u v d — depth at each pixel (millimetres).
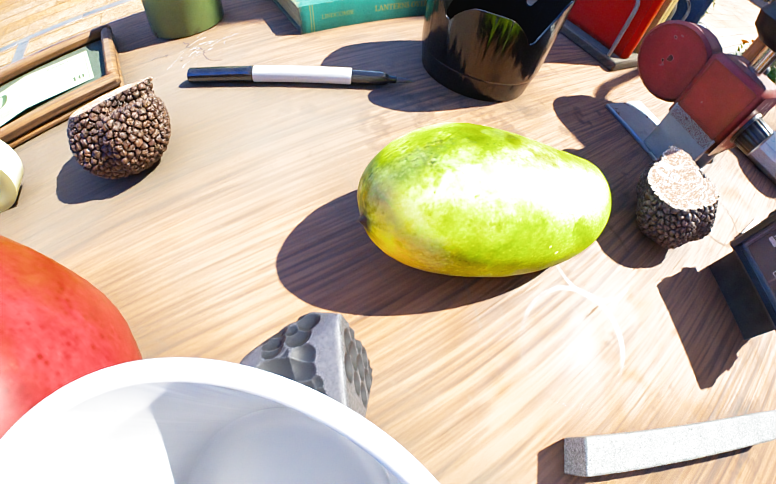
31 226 148
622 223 194
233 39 255
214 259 154
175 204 167
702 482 115
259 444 111
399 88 235
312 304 149
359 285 156
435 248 121
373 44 265
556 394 137
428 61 239
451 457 121
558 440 126
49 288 70
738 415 133
